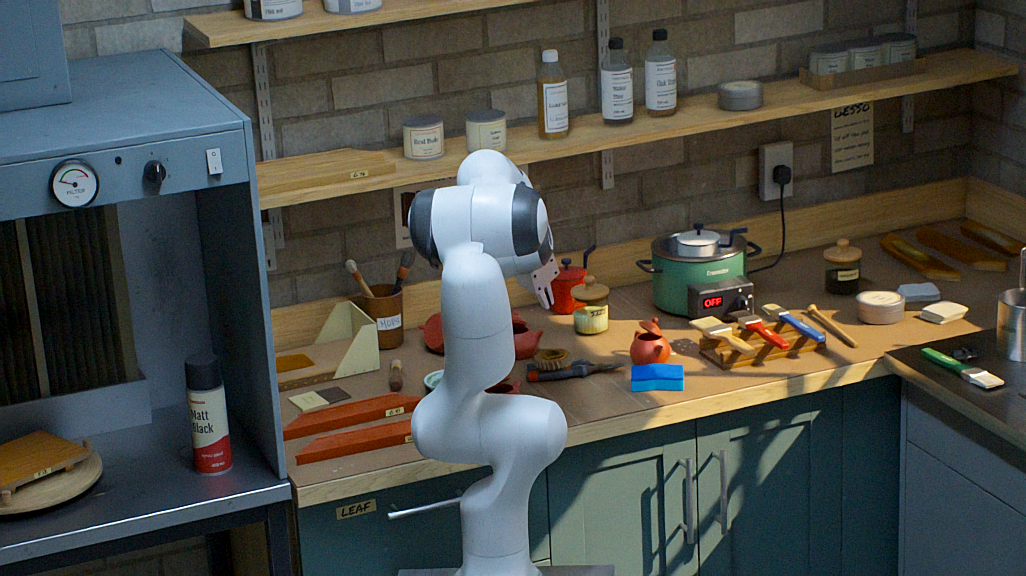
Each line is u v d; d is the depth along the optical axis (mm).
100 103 3448
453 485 3666
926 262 4296
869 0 4373
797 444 3938
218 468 3563
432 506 3613
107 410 3762
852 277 4171
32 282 3647
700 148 4331
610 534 3840
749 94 4122
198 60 3858
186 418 3813
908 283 4246
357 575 3650
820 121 4423
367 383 3919
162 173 3253
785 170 4356
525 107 4146
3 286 3670
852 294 4207
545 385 3855
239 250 3499
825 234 4495
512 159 3943
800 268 4373
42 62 3419
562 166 4220
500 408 3183
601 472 3788
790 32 4325
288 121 3963
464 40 4049
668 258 4098
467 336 3084
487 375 3118
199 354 3541
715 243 4132
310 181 3822
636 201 4313
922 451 3893
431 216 3099
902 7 4409
